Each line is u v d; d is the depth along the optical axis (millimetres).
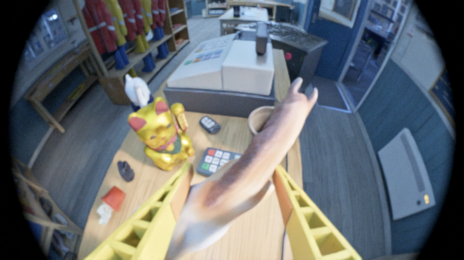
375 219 931
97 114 1881
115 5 1064
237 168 77
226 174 81
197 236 79
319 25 1693
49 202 829
